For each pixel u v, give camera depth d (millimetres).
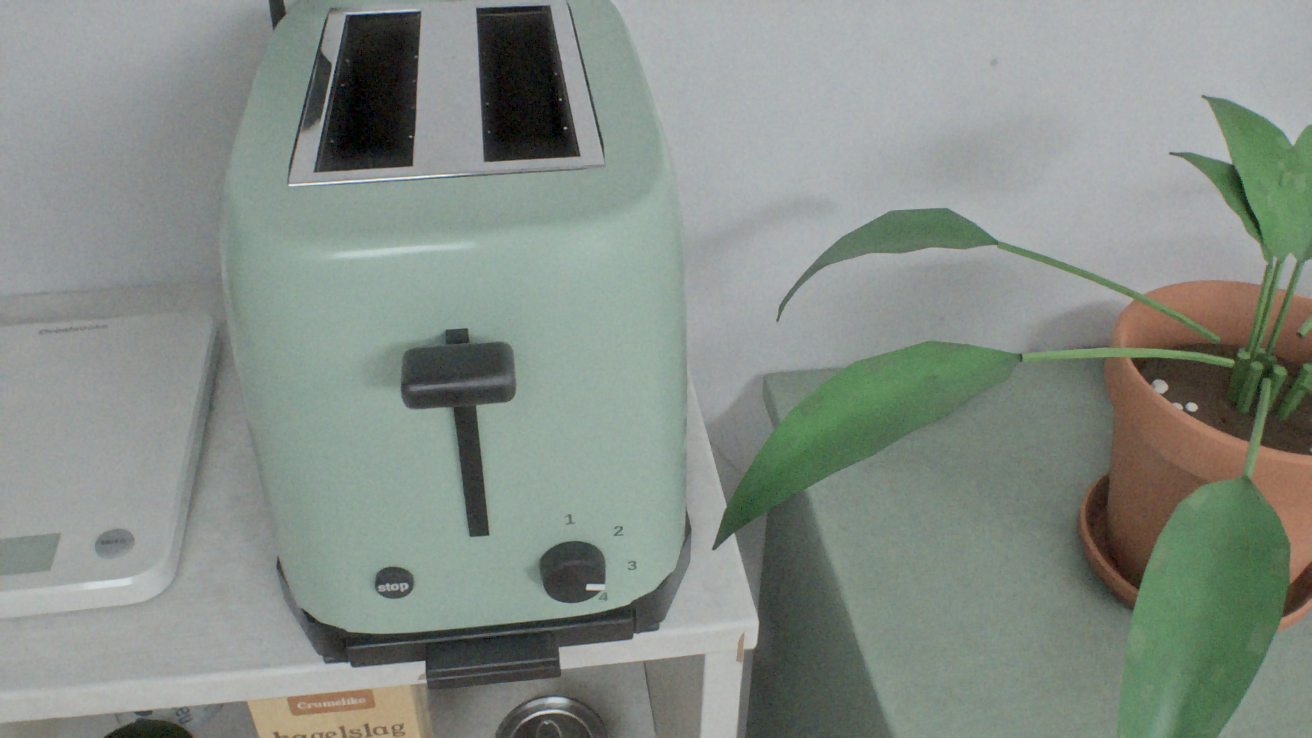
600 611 442
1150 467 558
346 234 349
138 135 616
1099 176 720
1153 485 562
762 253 719
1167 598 411
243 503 525
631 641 468
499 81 526
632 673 793
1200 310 615
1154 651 404
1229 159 726
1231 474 513
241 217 358
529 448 388
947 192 712
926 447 714
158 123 614
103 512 493
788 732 836
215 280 676
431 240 350
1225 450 508
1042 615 607
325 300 350
